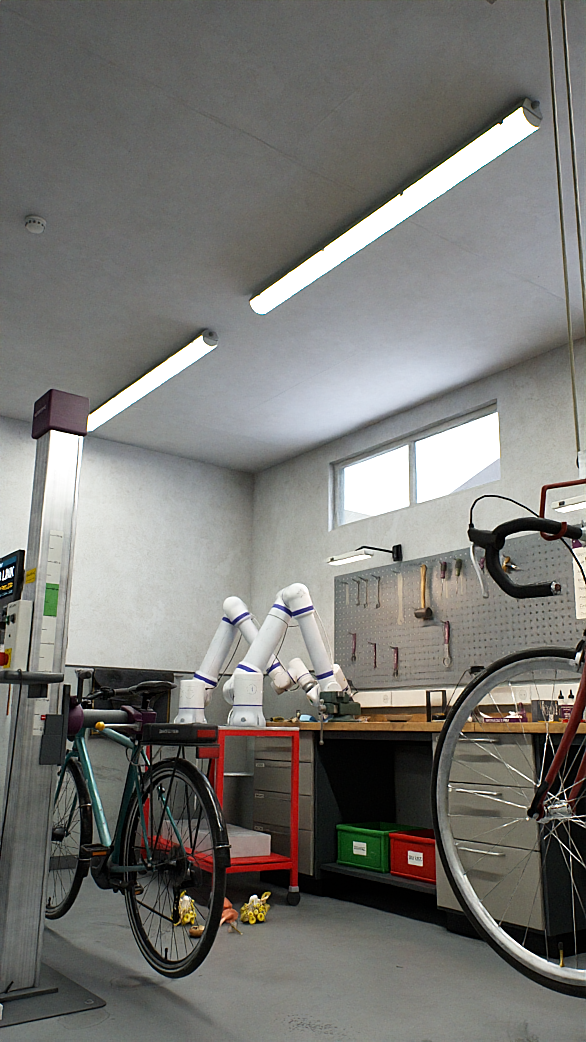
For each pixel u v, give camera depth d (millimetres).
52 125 2814
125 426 5598
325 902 4241
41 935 2781
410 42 2457
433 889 3760
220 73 2581
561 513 4190
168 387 4949
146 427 5611
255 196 3169
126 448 5951
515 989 2851
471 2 2322
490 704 4299
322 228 3365
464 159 2842
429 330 4205
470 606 4557
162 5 2344
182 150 2925
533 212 3246
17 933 2737
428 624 4791
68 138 2874
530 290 3815
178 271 3694
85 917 3841
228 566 6294
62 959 3143
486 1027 2480
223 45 2477
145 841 2907
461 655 4555
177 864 2879
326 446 5880
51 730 2915
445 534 4814
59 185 3123
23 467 5461
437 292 3841
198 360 4581
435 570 4812
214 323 4162
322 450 5911
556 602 4113
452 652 4610
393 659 4978
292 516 6084
